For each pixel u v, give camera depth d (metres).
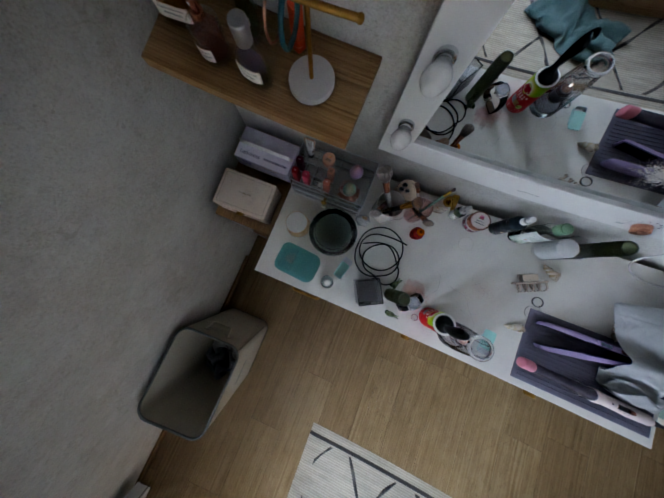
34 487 0.772
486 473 1.464
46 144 0.446
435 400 1.501
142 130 0.583
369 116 0.633
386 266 0.828
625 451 1.469
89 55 0.457
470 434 1.482
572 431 1.479
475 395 1.500
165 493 1.486
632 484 1.456
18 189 0.438
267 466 1.485
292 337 1.549
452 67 0.367
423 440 1.482
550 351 0.763
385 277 0.824
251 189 0.832
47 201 0.477
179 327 1.120
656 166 0.464
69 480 0.899
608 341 0.793
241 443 1.499
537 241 0.758
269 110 0.464
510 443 1.476
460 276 0.820
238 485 1.480
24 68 0.398
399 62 0.470
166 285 0.896
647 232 0.591
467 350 0.660
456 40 0.361
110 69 0.489
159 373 1.067
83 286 0.607
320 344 1.542
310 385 1.520
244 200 0.829
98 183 0.540
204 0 0.485
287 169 0.860
